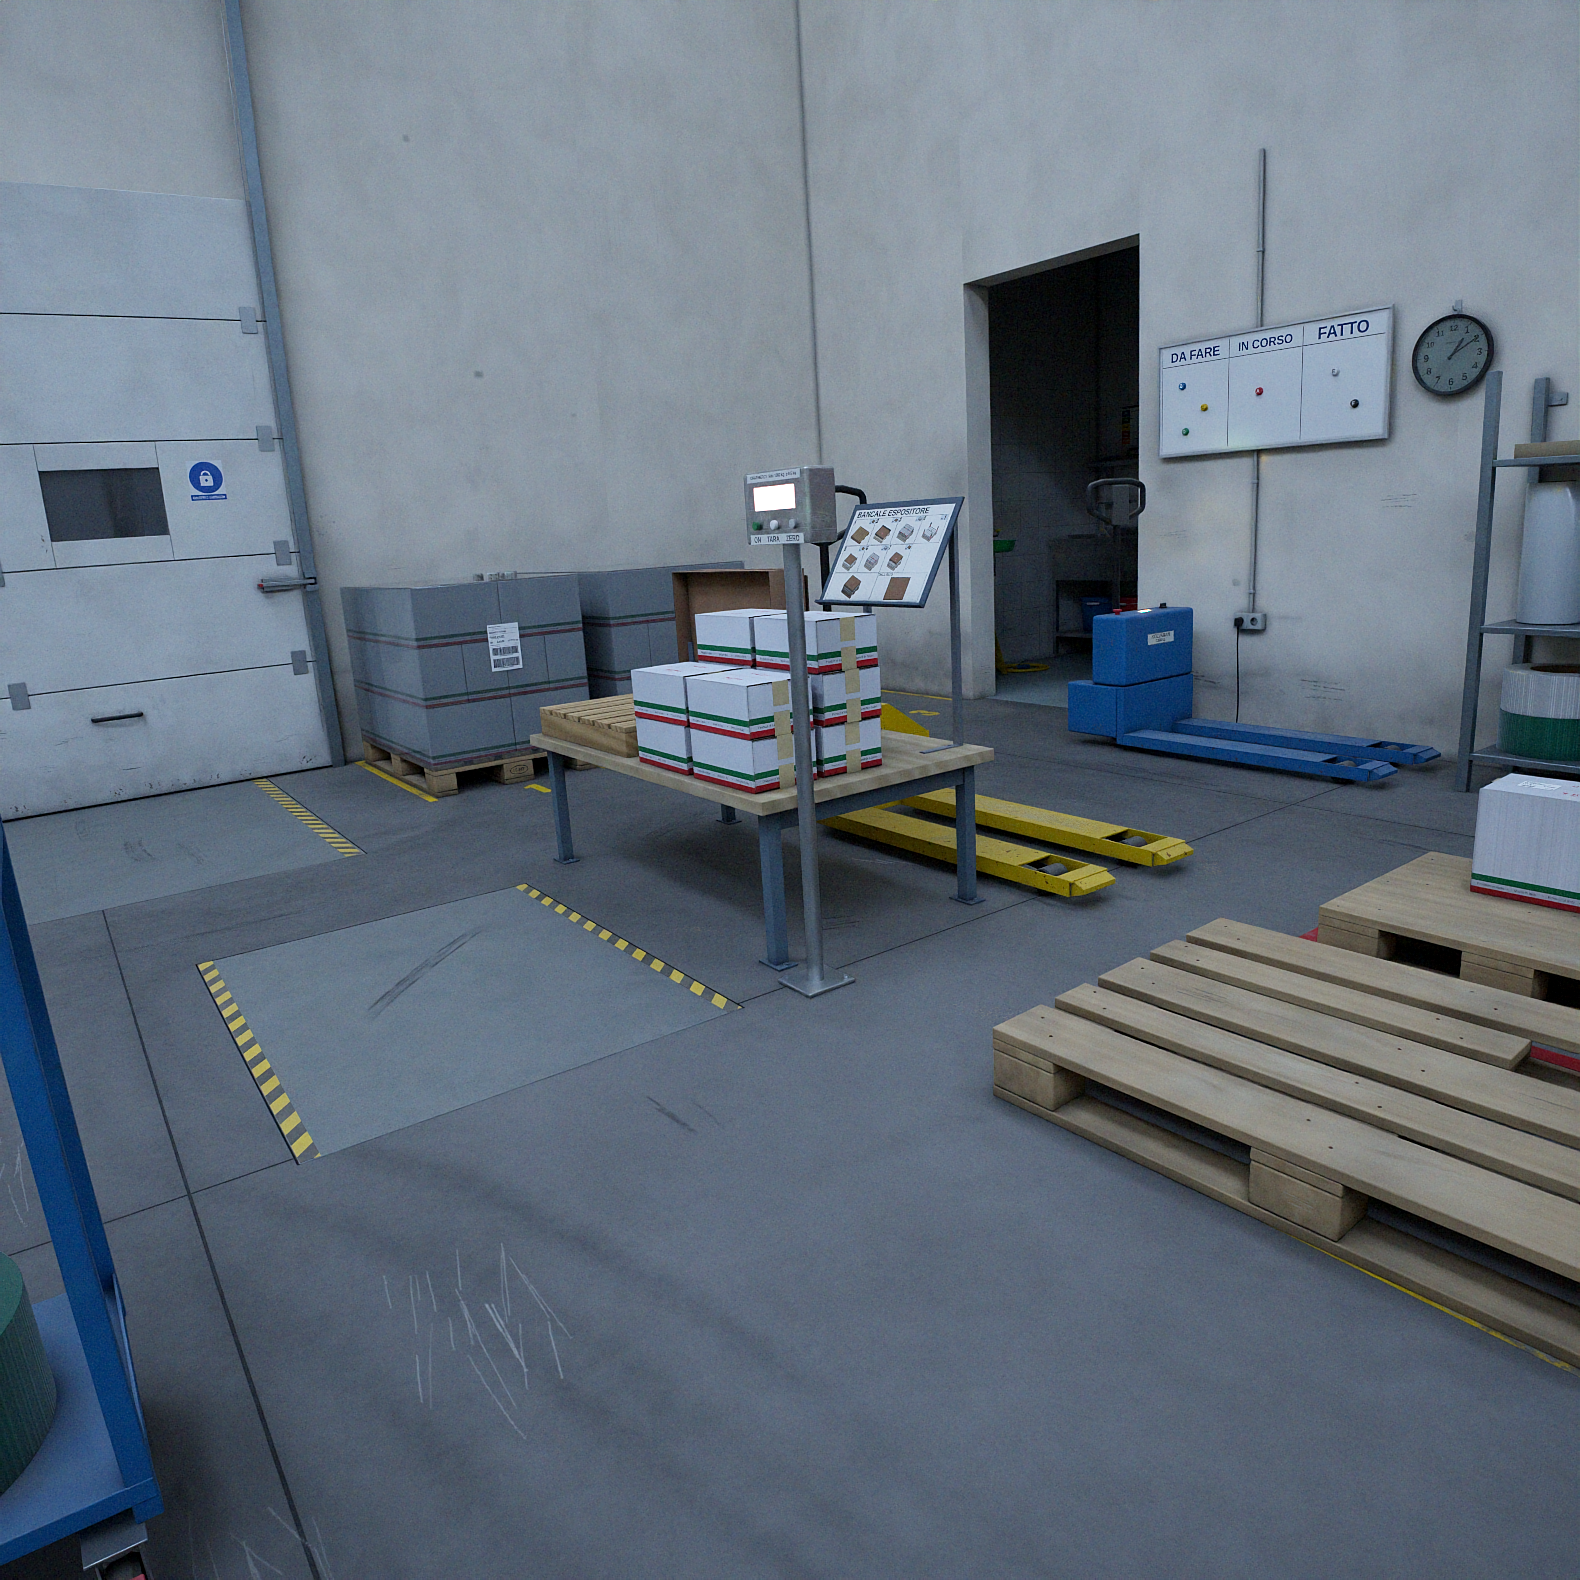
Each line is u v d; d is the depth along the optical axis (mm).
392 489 5745
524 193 5897
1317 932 2749
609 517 6520
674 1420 1340
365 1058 2370
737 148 6622
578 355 6239
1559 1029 1876
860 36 6321
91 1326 1012
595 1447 1304
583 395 6297
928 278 6269
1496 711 4252
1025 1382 1367
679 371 6639
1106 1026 2059
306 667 5554
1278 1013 2016
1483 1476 1173
